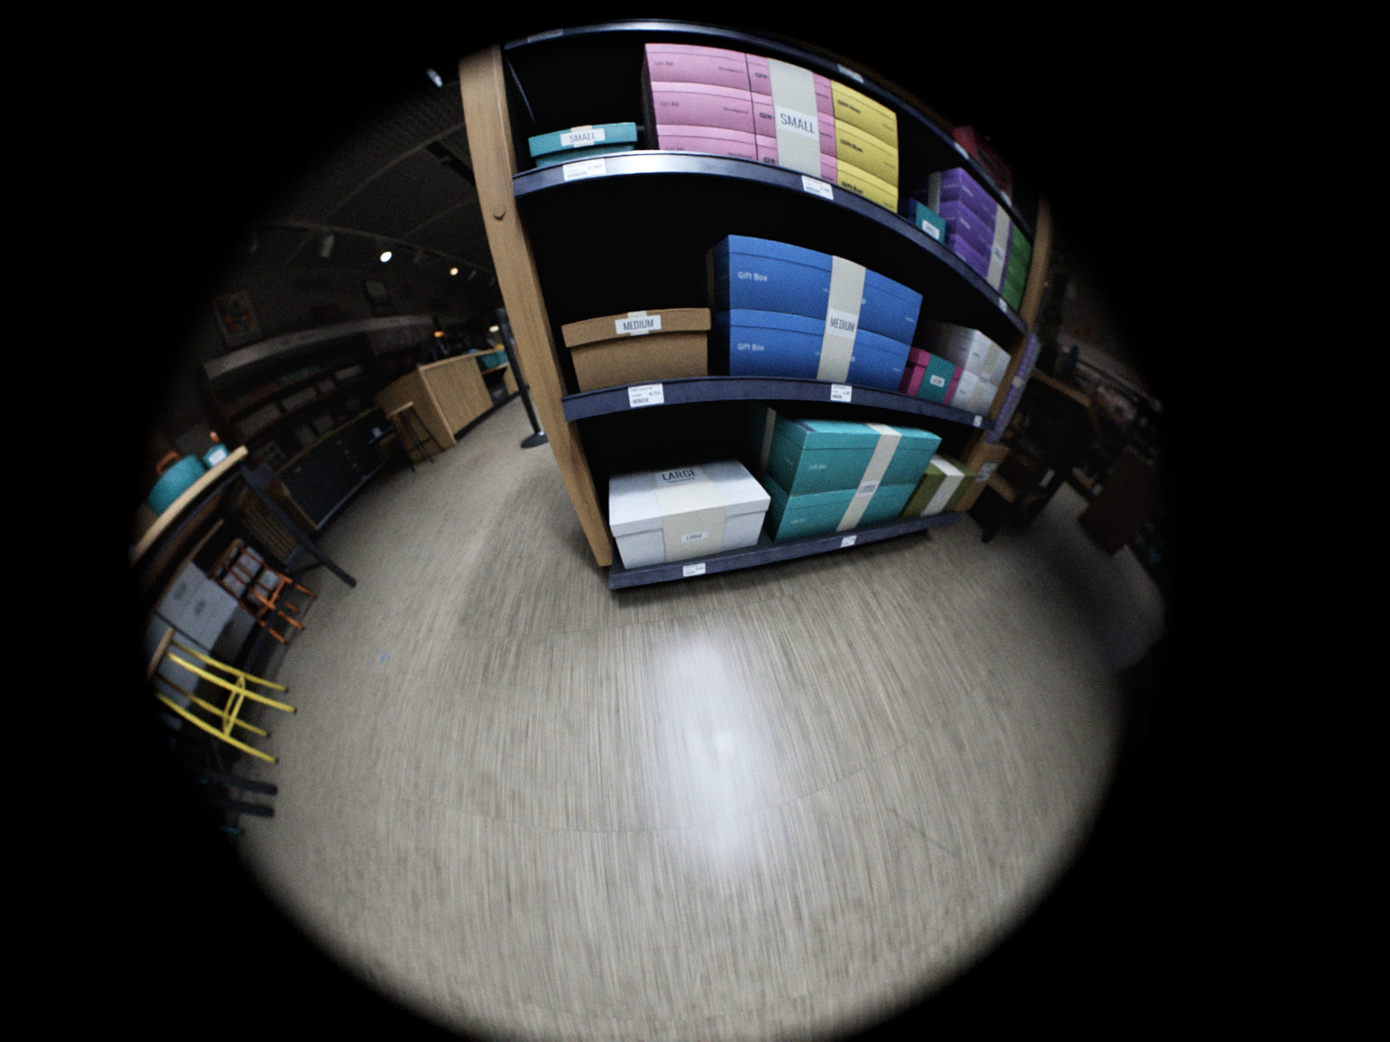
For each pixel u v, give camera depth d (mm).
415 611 667
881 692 390
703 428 660
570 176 91
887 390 291
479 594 702
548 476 1186
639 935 139
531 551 815
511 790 335
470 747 389
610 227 211
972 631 399
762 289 215
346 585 804
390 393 1460
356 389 1757
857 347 266
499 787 336
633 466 539
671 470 509
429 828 235
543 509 983
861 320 231
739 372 305
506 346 1106
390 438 2397
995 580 470
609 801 332
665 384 290
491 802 310
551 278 248
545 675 519
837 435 325
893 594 546
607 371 289
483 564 796
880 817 218
